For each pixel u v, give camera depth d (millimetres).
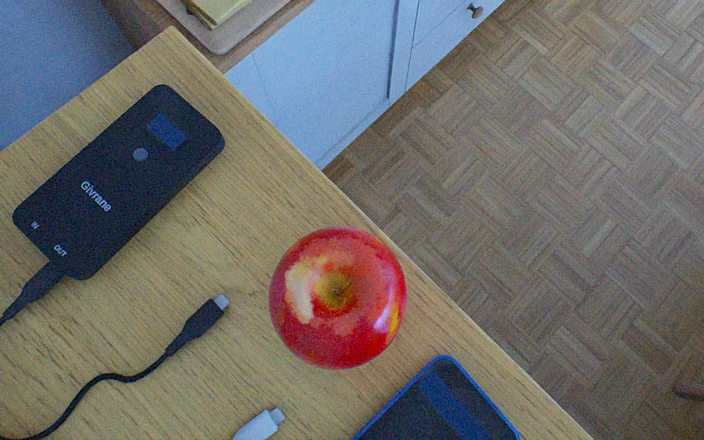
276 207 449
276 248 438
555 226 1602
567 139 1698
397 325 368
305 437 393
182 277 426
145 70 484
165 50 491
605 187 1652
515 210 1611
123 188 431
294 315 349
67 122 463
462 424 393
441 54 1565
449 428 392
